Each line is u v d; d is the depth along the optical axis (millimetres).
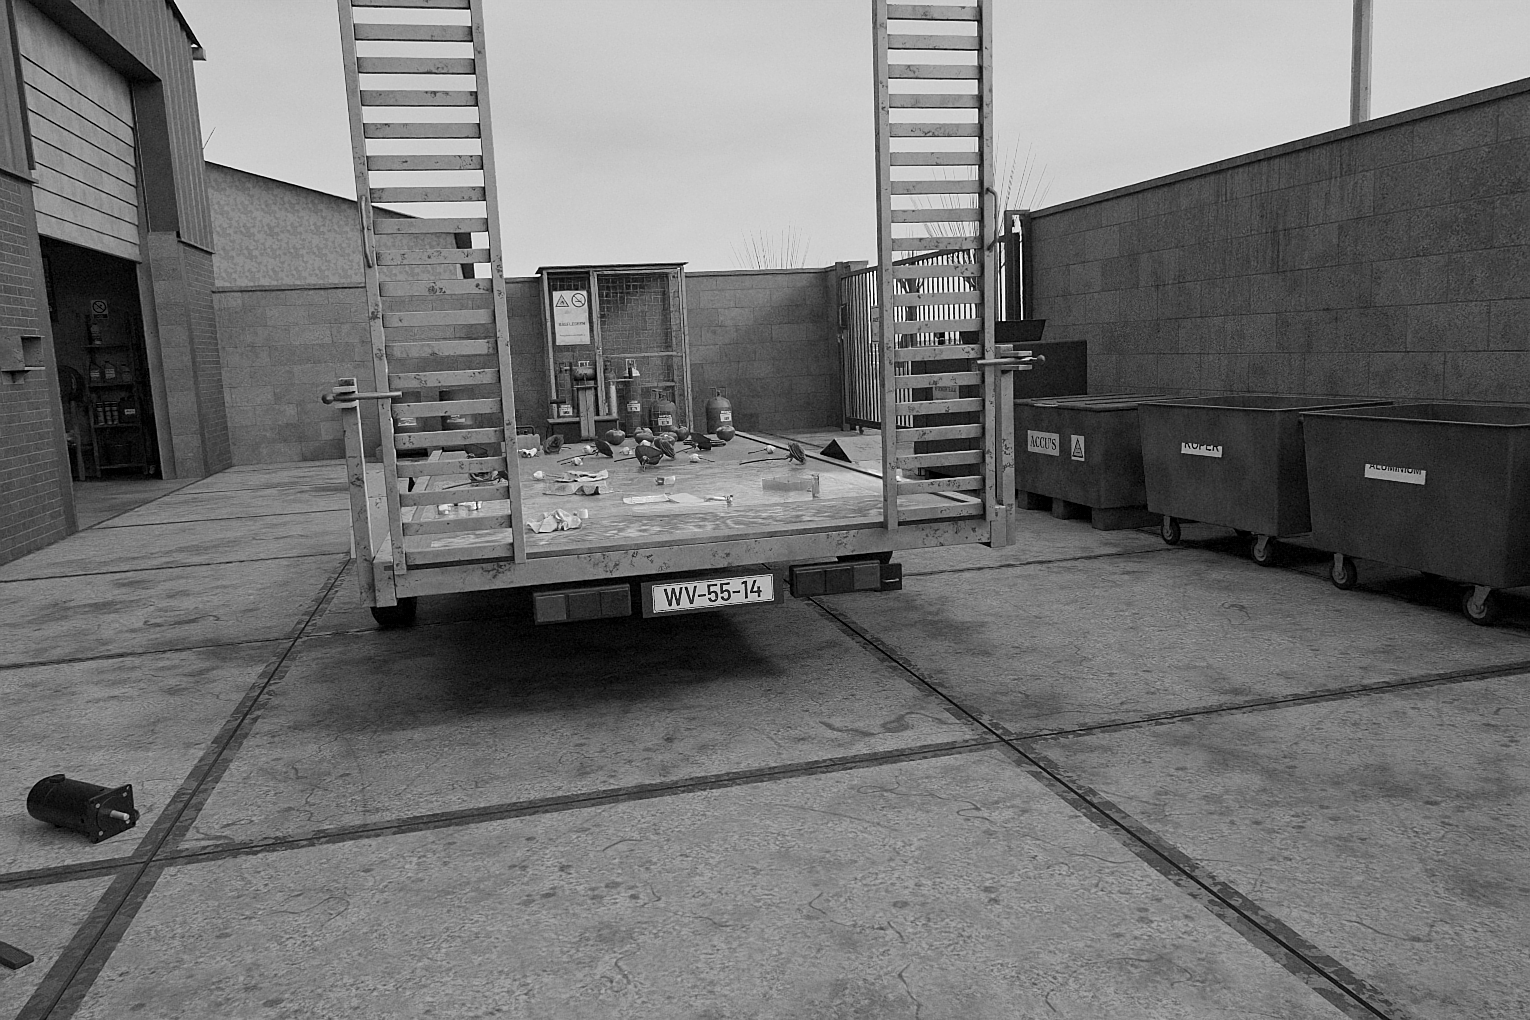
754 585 3107
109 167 9893
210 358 11721
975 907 2027
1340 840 2219
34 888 2284
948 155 3024
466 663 3823
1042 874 2138
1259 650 3530
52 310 11644
